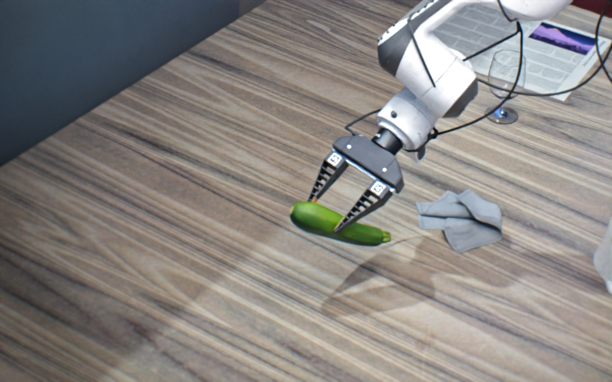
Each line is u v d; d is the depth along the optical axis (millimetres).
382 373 1942
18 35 2518
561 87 2733
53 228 2199
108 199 2281
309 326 2024
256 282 2109
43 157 2382
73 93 2731
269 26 2888
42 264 2113
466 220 2291
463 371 1957
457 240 2239
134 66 2890
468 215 2288
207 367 1929
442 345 2005
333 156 2045
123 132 2473
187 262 2142
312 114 2574
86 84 2759
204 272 2122
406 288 2120
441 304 2091
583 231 2290
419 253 2204
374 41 2859
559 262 2207
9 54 2514
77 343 1956
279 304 2065
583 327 2064
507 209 2333
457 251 2214
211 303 2056
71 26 2650
